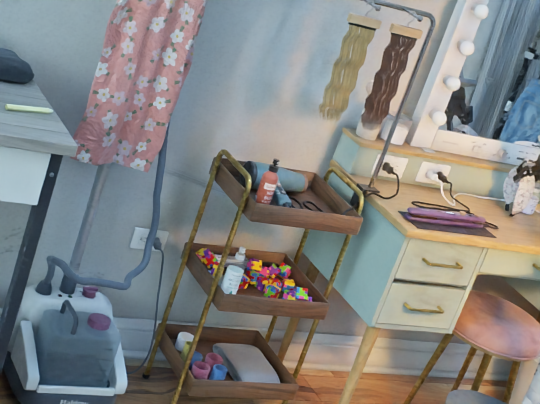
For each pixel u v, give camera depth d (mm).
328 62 3478
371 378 4044
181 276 3430
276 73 3420
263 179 3155
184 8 3017
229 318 3752
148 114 3114
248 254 3559
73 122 3220
